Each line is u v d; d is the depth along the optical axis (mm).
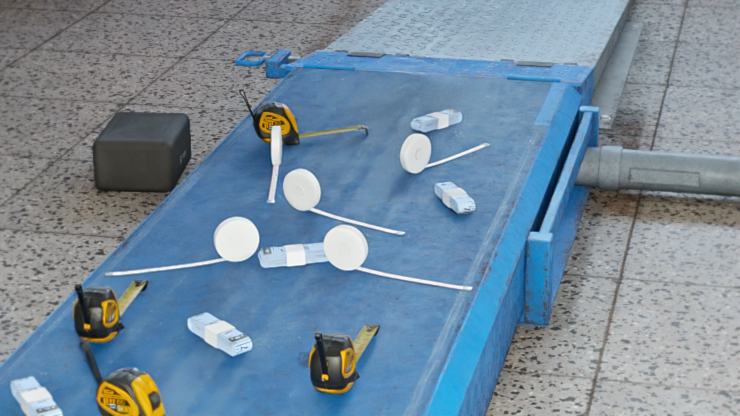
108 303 1714
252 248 1932
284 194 2143
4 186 2575
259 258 1921
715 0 3638
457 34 3062
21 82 3093
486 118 2431
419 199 2123
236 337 1709
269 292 1854
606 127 2815
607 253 2310
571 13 3278
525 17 3232
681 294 2179
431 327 1767
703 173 2469
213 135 2798
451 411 1628
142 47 3312
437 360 1693
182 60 3224
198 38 3373
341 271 1908
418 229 2027
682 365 1986
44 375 1668
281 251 1921
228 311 1808
